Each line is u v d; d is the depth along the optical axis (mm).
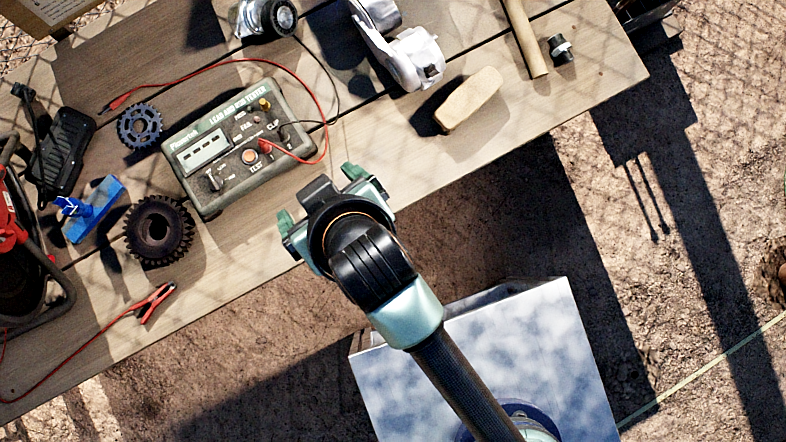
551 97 1062
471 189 1674
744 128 1714
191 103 1040
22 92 955
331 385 1631
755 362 1675
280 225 664
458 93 1013
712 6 1734
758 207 1702
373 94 1052
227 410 1617
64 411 1598
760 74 1727
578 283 1670
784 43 1737
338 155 1043
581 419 1155
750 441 1661
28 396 1000
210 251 1027
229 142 980
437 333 494
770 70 1729
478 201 1673
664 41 1689
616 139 1697
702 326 1676
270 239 1031
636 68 1072
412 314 479
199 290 1022
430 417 1146
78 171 1008
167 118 1037
